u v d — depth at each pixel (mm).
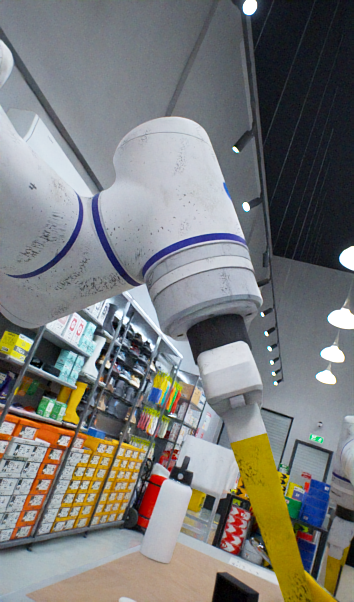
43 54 3354
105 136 4348
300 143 9456
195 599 1133
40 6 3215
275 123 9172
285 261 14424
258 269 12987
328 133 8931
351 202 10692
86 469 4702
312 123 8833
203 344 412
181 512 1391
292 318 13770
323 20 6857
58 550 4259
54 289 462
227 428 353
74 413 4449
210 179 446
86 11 3667
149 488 6404
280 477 4368
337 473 1147
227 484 8006
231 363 348
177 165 440
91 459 4743
